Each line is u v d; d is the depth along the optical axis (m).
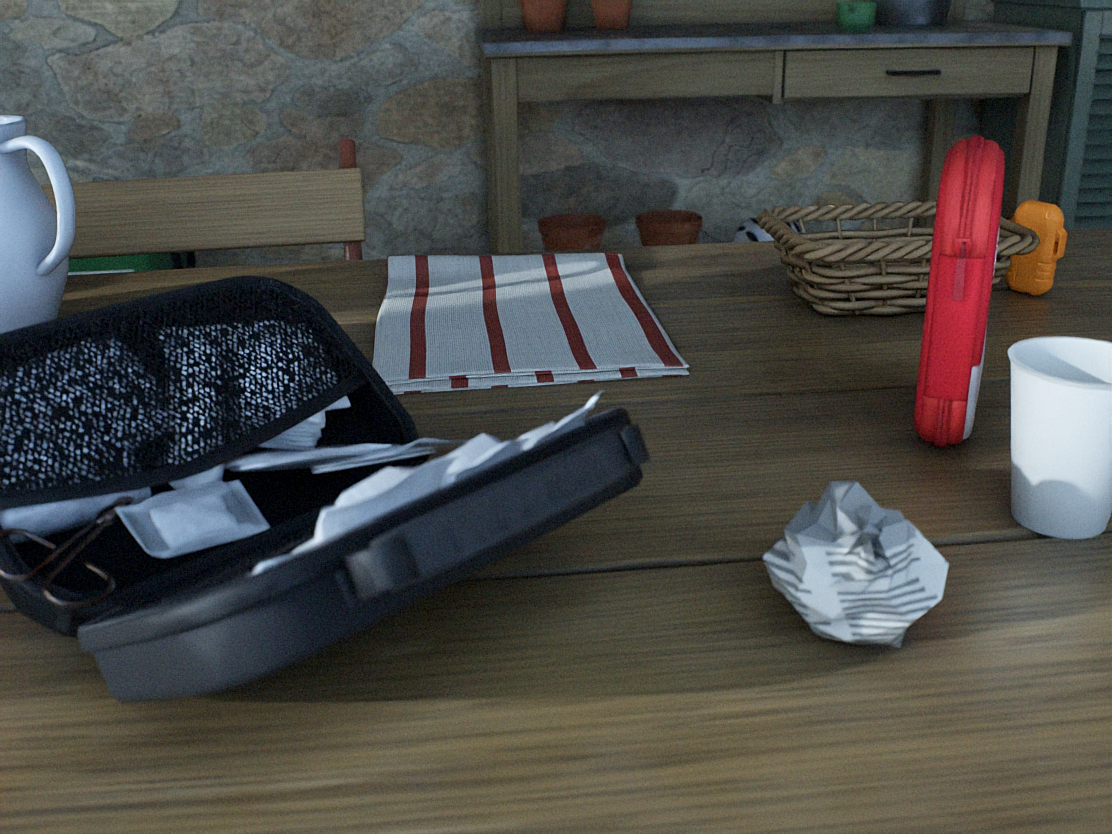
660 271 1.048
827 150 3.114
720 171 3.101
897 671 0.457
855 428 0.693
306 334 0.621
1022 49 2.482
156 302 0.583
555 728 0.428
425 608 0.510
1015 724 0.423
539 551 0.558
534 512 0.378
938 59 2.472
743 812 0.383
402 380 0.773
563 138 3.021
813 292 0.896
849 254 0.851
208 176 1.152
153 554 0.486
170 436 0.535
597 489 0.402
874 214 0.990
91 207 1.134
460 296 0.964
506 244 2.533
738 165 3.099
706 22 2.866
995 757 0.406
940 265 0.592
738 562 0.545
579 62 2.401
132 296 1.010
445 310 0.926
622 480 0.451
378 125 2.958
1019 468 0.562
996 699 0.438
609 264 1.040
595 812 0.385
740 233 2.861
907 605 0.456
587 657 0.472
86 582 0.502
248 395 0.573
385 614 0.368
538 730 0.428
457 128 2.982
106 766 0.411
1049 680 0.448
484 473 0.404
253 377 0.581
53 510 0.490
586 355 0.811
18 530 0.460
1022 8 2.838
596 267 1.035
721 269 1.051
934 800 0.386
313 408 0.580
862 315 0.909
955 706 0.434
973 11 3.001
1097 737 0.414
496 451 0.414
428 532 0.352
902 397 0.740
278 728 0.431
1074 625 0.484
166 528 0.500
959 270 0.584
